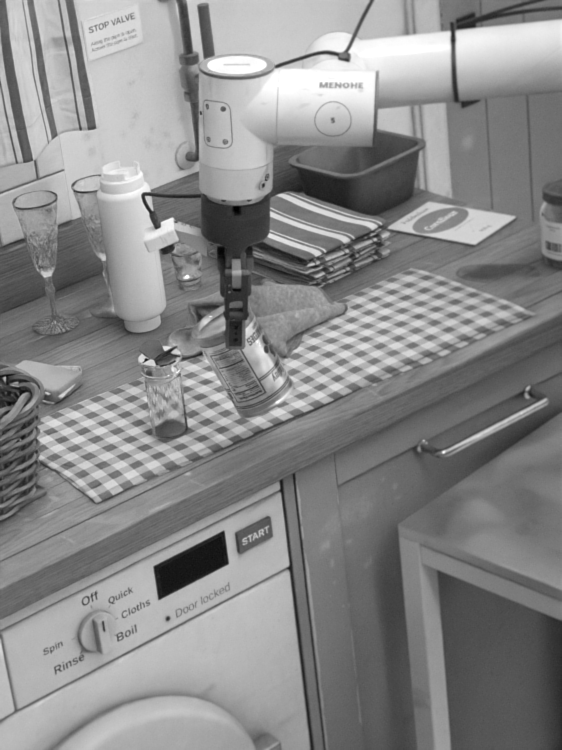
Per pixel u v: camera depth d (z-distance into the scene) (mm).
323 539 2122
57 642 1935
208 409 2114
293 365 2184
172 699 2030
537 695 2453
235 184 1816
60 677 1952
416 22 2772
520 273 2327
